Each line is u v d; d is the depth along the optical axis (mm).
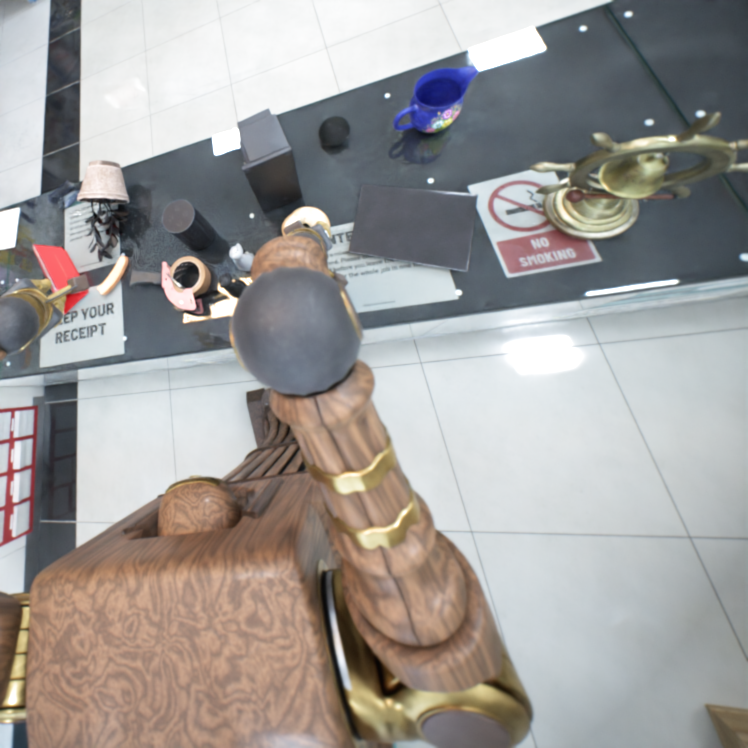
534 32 874
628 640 1193
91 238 1208
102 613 376
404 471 1532
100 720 346
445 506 1453
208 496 489
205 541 405
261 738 299
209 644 333
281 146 795
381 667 317
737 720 1047
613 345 1404
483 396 1505
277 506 472
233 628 330
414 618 272
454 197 819
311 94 2208
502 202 799
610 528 1275
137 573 379
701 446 1251
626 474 1297
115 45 3031
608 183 625
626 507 1275
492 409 1483
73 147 2869
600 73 799
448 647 270
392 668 285
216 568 353
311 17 2369
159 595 361
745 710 1073
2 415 1974
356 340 252
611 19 821
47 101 3159
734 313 1310
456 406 1529
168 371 2048
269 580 332
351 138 970
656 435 1297
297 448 1045
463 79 792
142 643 355
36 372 1138
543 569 1307
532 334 1503
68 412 2213
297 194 941
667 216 692
